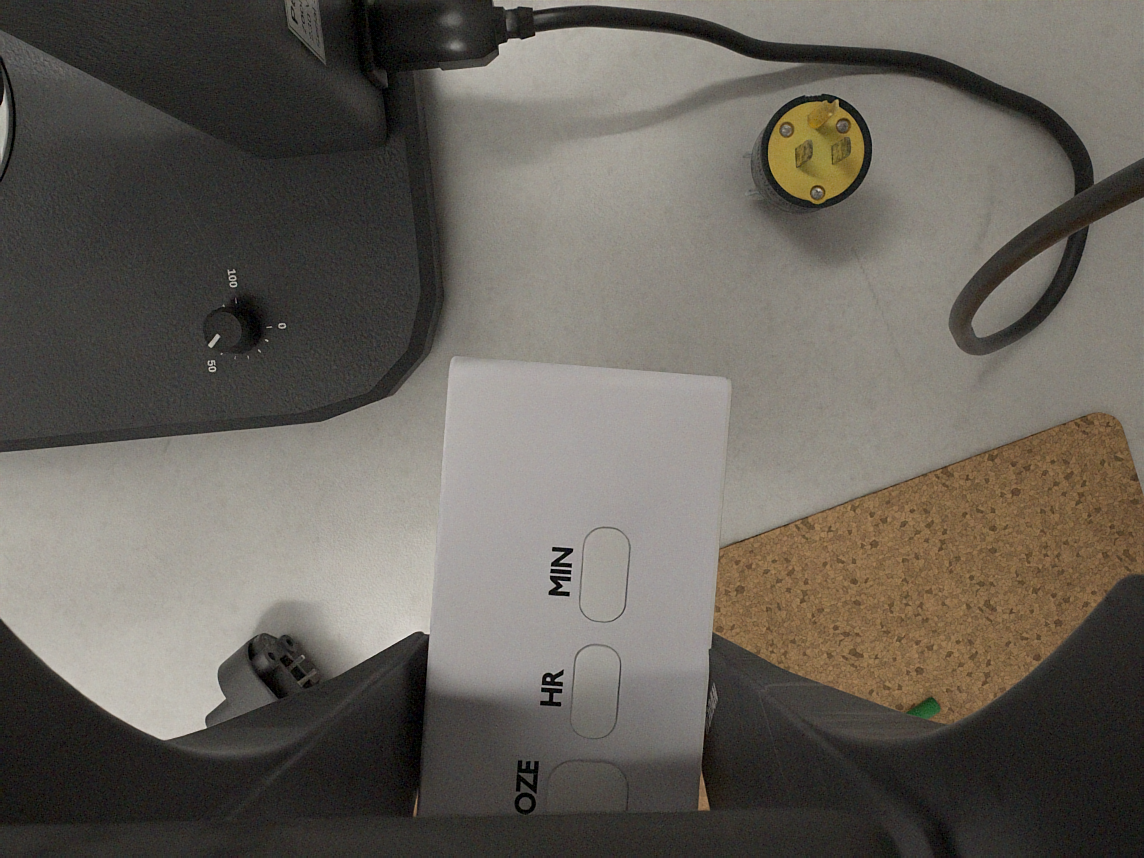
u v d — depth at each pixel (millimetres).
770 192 303
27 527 358
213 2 168
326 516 357
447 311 347
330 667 365
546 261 345
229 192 311
